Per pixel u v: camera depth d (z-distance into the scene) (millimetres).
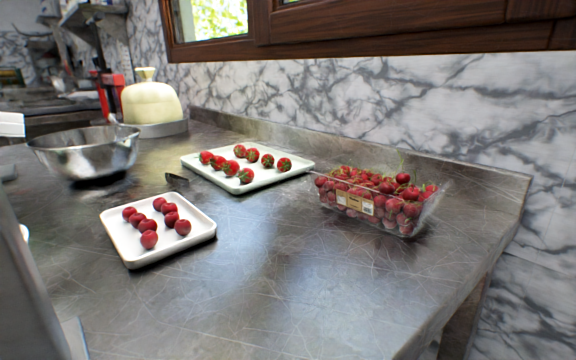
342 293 295
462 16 421
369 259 344
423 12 458
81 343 238
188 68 1187
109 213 444
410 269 326
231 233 404
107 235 407
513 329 499
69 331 249
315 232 401
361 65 588
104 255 364
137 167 674
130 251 365
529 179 407
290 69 745
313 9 615
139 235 399
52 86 2215
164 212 429
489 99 440
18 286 169
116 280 321
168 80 1381
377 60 560
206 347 243
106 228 397
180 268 337
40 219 455
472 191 467
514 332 499
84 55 2835
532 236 444
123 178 611
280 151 708
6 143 1376
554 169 404
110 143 557
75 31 2055
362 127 625
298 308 278
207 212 462
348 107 639
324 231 402
